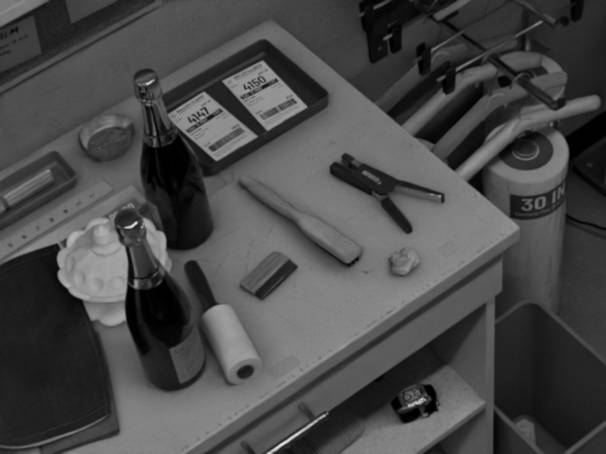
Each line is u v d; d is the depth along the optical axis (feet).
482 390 7.399
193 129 6.875
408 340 6.336
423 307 6.237
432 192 6.350
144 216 6.530
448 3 7.608
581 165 10.359
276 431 6.086
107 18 6.711
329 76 7.054
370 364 6.249
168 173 5.956
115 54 6.936
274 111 6.897
